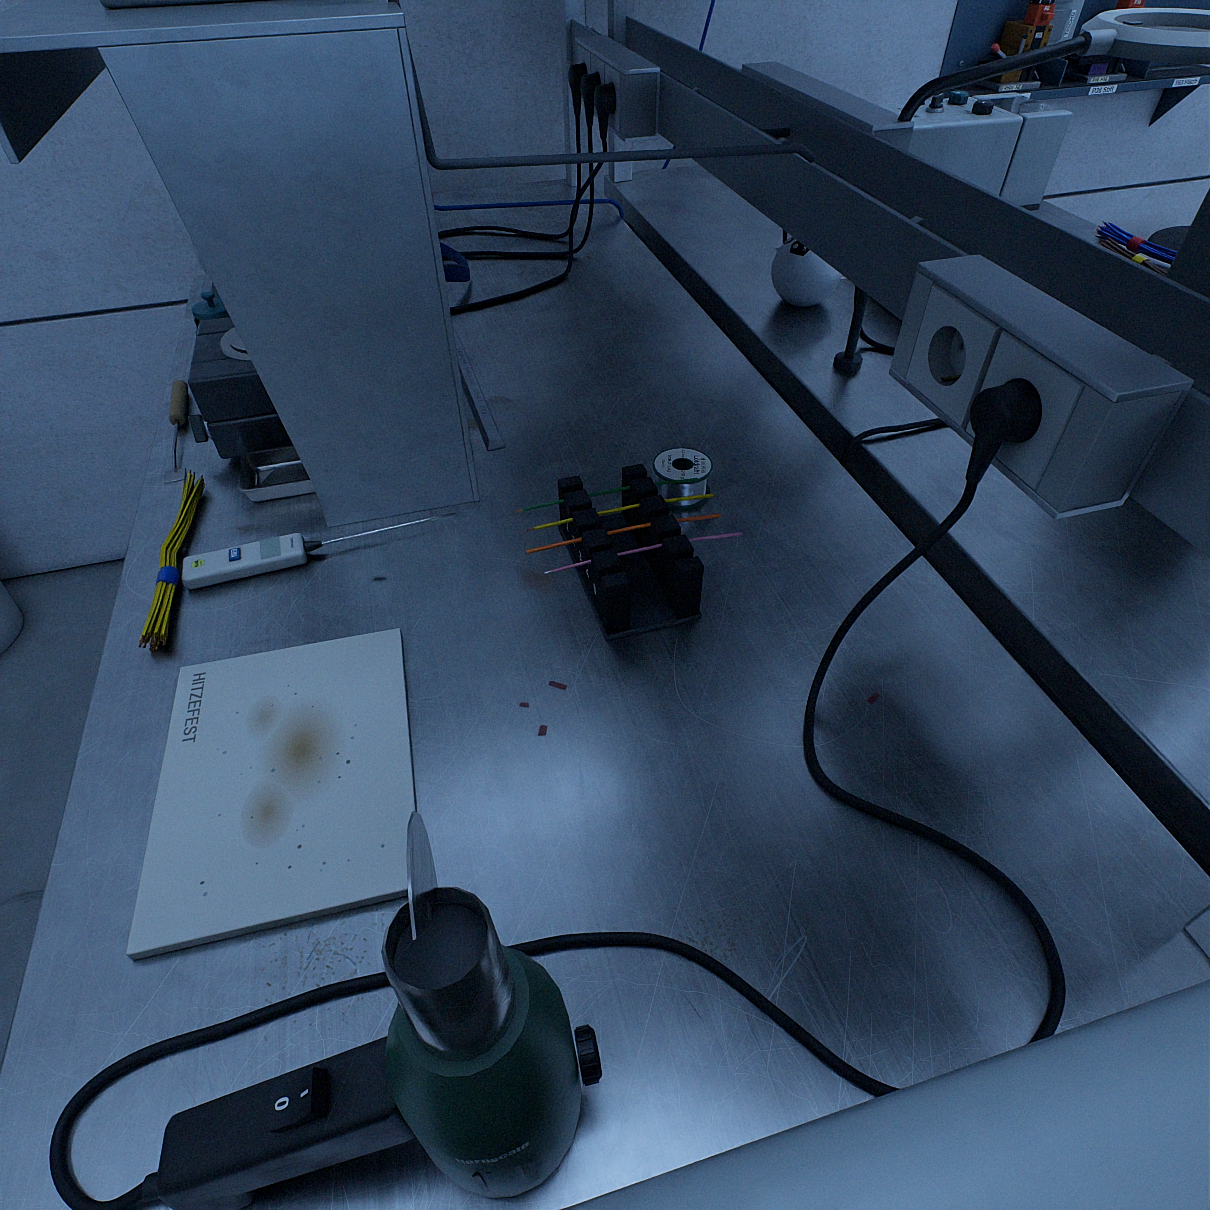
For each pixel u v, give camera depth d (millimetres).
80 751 587
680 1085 423
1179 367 524
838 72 1754
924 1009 448
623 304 1146
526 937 482
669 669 636
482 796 554
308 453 717
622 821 538
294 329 638
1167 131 2080
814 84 930
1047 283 615
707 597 697
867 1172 102
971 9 1736
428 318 662
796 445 870
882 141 774
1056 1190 100
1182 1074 109
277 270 604
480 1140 302
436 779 565
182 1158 347
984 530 758
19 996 462
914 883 502
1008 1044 434
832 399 941
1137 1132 104
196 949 480
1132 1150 103
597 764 572
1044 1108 107
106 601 1985
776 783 558
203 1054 437
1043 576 709
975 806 542
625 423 909
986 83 1798
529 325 1100
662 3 1574
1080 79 1826
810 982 460
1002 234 649
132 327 1714
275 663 635
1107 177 2125
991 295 492
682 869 512
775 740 584
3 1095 424
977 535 752
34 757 1644
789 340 1054
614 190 1552
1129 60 1865
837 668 634
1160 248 1218
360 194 584
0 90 511
